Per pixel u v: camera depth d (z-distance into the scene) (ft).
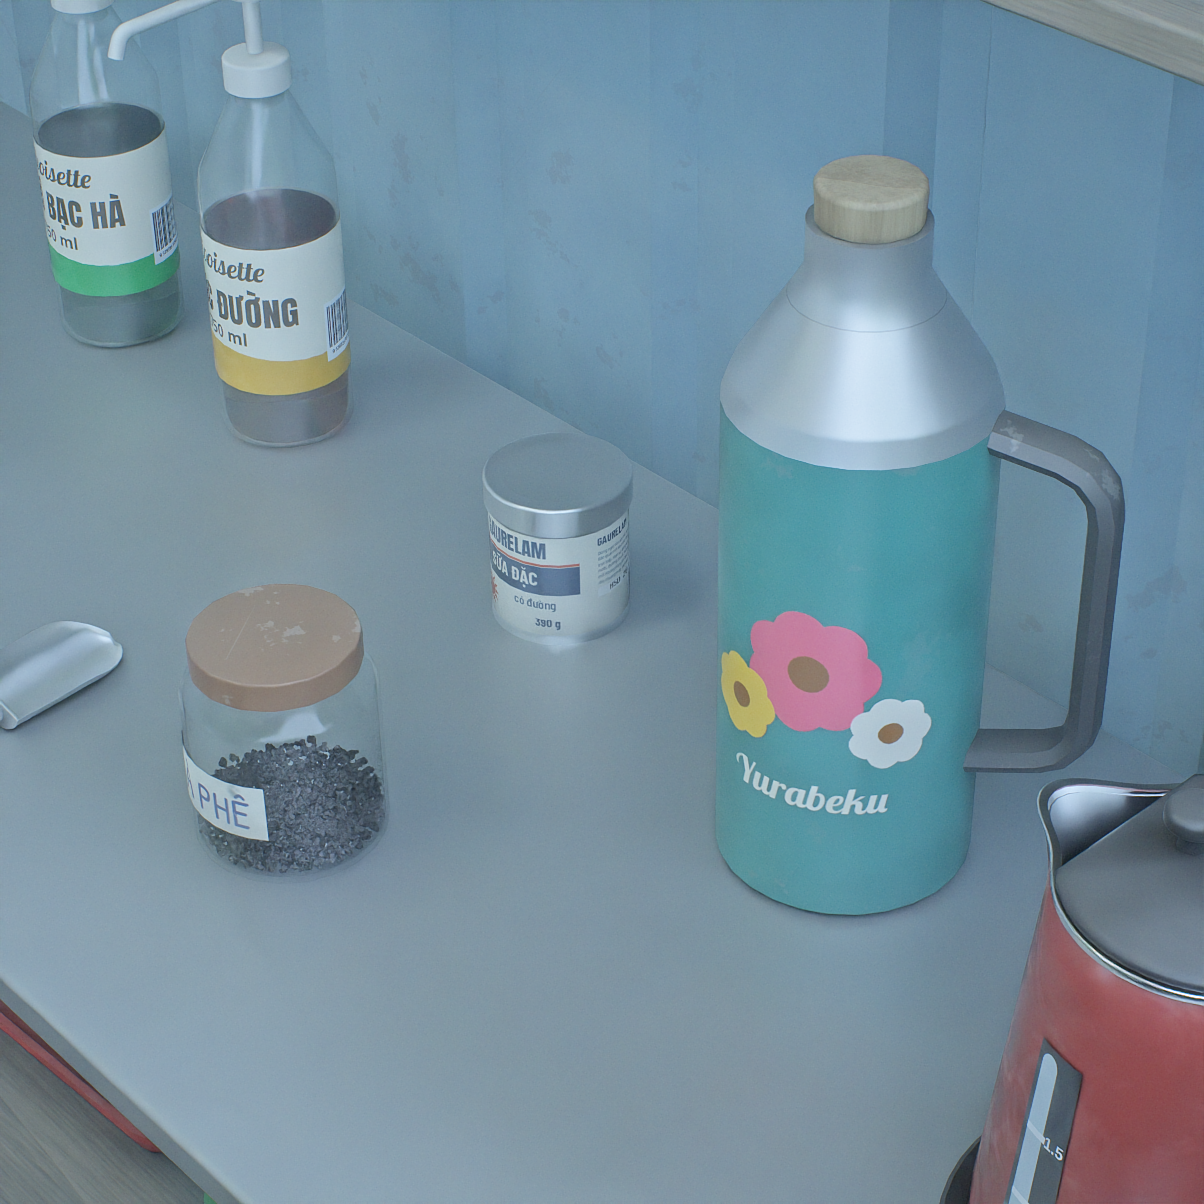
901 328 3.762
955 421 3.795
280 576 5.034
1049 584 5.108
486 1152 3.866
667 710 4.691
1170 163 4.487
